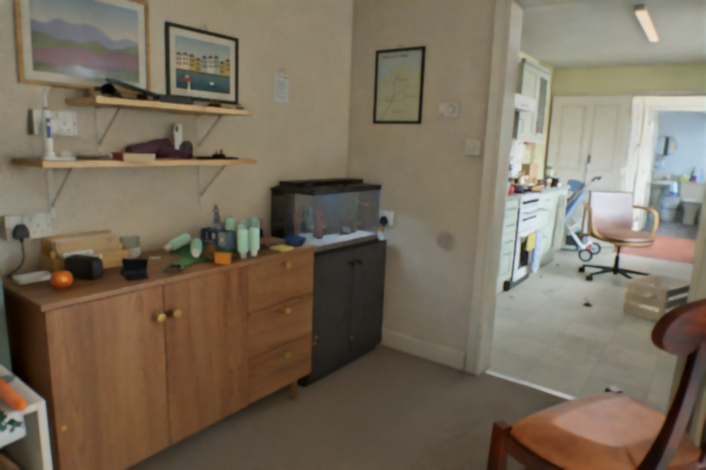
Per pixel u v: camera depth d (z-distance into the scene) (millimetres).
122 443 1658
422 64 2751
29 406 1188
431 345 2956
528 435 1393
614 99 6062
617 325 3700
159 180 2111
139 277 1684
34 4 1623
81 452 1543
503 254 4167
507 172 2701
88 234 1850
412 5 2756
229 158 2122
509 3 2422
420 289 2967
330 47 2881
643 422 1421
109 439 1617
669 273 5413
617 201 5159
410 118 2850
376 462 1998
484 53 2547
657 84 5844
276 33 2527
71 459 1518
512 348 3206
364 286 2853
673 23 3994
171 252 2089
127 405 1655
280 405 2408
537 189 4892
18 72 1617
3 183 1636
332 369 2777
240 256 2026
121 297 1584
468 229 2730
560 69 6482
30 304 1428
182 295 1775
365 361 2938
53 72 1705
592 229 4885
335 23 2886
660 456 1075
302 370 2403
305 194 2423
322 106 2899
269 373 2212
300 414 2335
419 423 2295
